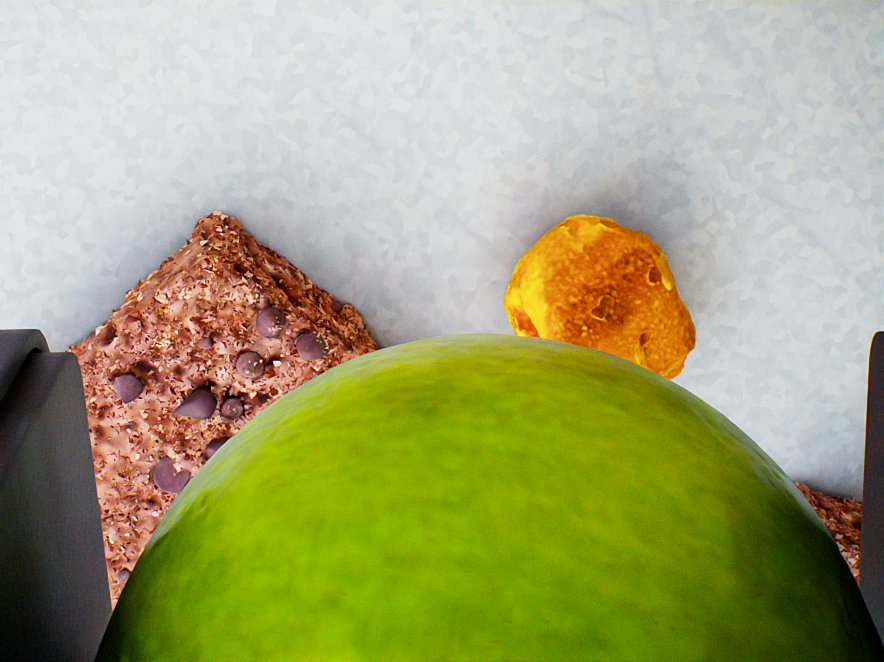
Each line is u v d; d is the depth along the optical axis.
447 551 0.073
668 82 0.261
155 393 0.256
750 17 0.259
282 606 0.073
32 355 0.091
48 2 0.251
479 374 0.083
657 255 0.253
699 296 0.273
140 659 0.078
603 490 0.075
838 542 0.275
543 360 0.084
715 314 0.274
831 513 0.280
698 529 0.075
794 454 0.283
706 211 0.269
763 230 0.270
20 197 0.260
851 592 0.080
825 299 0.275
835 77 0.263
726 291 0.273
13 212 0.261
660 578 0.073
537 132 0.263
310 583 0.073
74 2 0.251
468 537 0.073
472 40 0.257
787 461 0.284
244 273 0.256
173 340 0.253
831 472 0.285
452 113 0.261
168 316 0.252
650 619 0.071
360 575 0.073
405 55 0.257
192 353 0.255
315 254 0.266
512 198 0.266
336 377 0.087
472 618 0.071
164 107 0.257
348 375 0.087
